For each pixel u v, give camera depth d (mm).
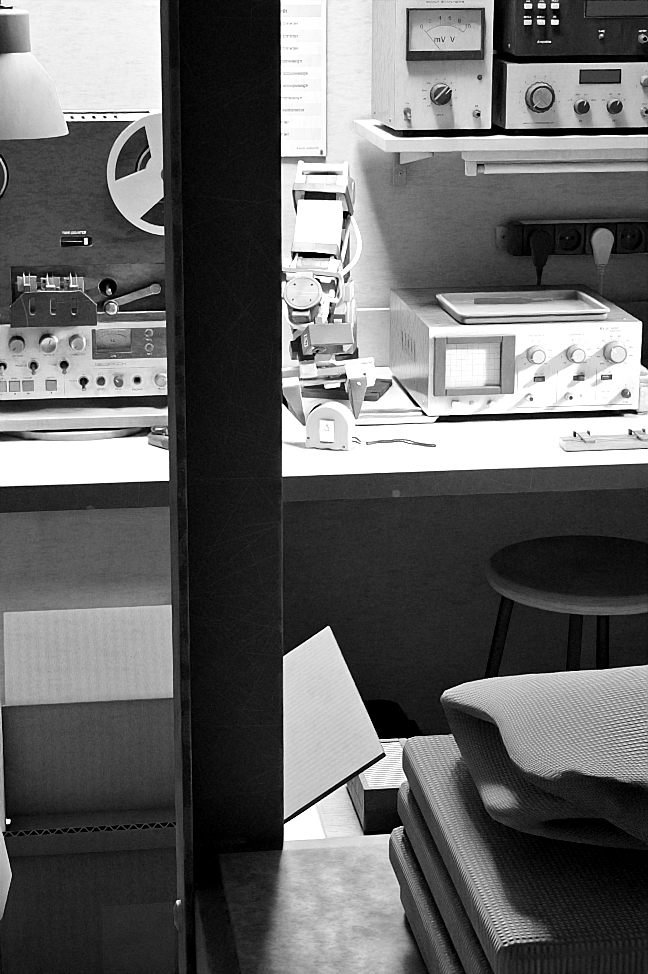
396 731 3287
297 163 3415
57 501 2791
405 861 585
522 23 3091
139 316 3034
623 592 3097
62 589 2853
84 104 3339
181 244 574
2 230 2971
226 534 632
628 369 3133
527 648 3711
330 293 3007
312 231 3091
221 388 619
